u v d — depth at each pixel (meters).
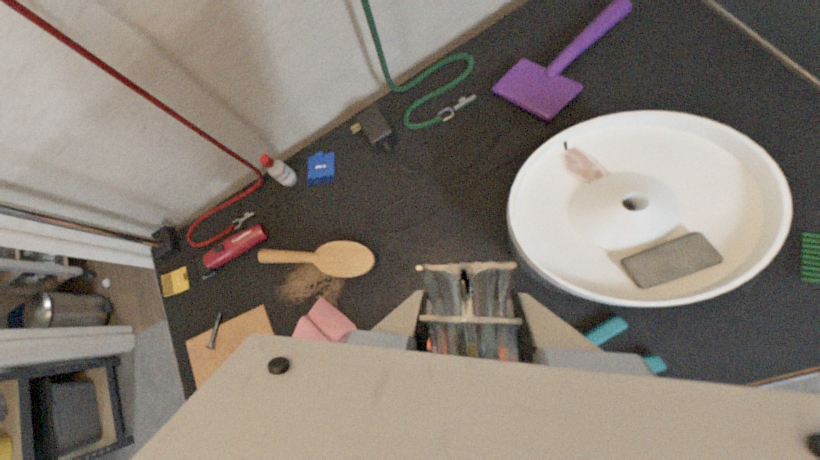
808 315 0.348
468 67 0.551
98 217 0.730
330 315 0.586
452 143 0.547
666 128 0.348
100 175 0.619
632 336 0.409
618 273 0.348
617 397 0.062
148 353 1.838
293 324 0.626
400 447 0.061
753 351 0.361
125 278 2.041
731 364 0.367
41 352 1.474
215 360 0.690
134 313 1.948
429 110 0.578
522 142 0.503
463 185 0.531
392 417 0.068
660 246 0.328
